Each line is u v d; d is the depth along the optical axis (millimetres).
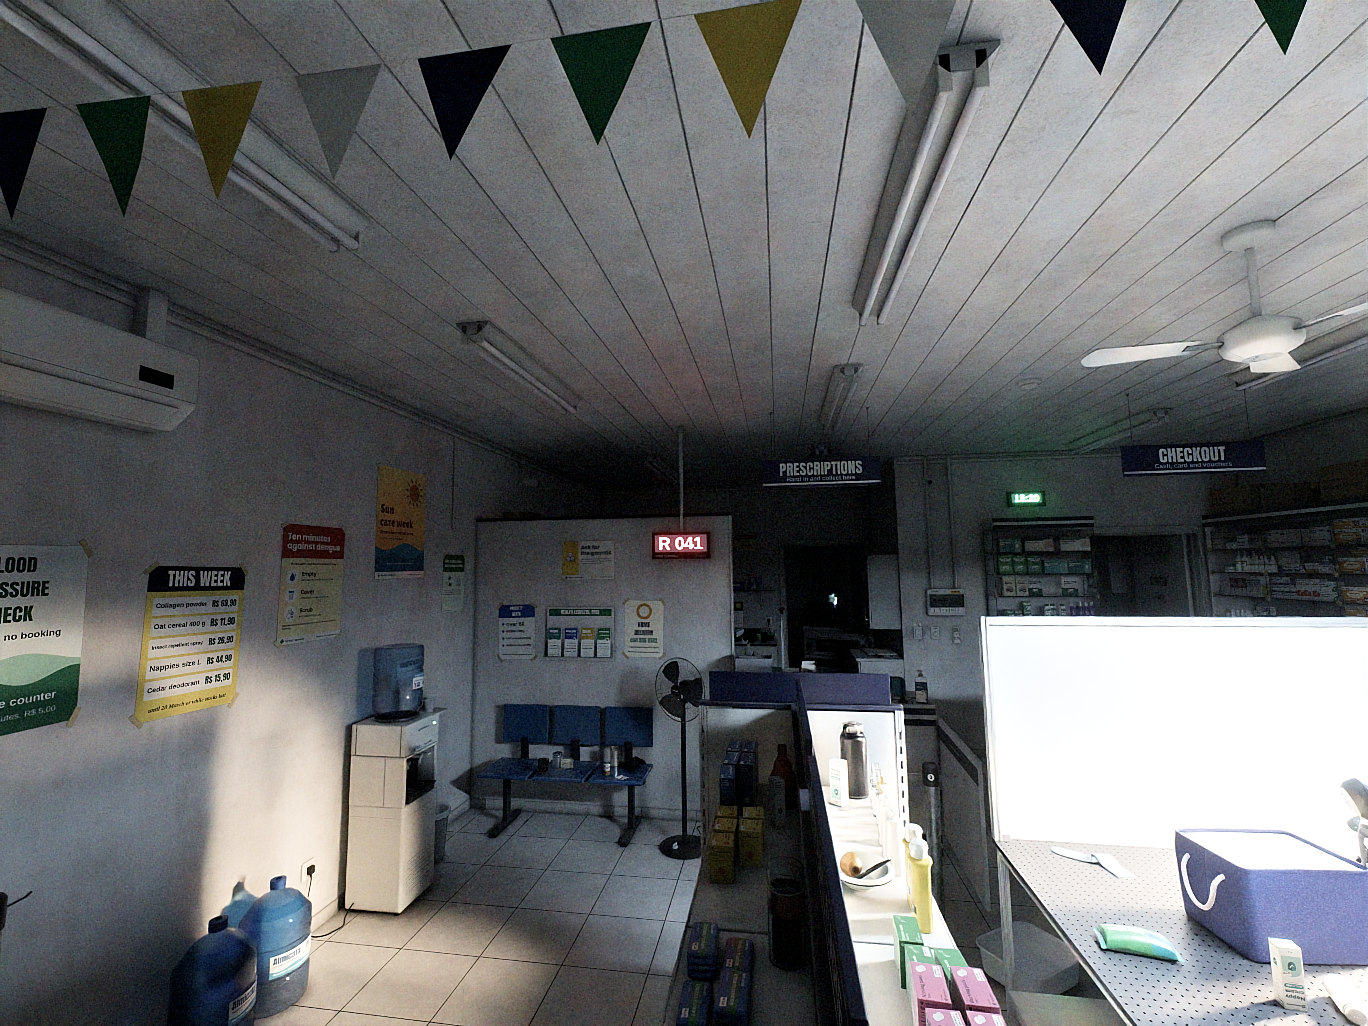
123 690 2179
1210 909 1705
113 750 2140
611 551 4565
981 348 2984
